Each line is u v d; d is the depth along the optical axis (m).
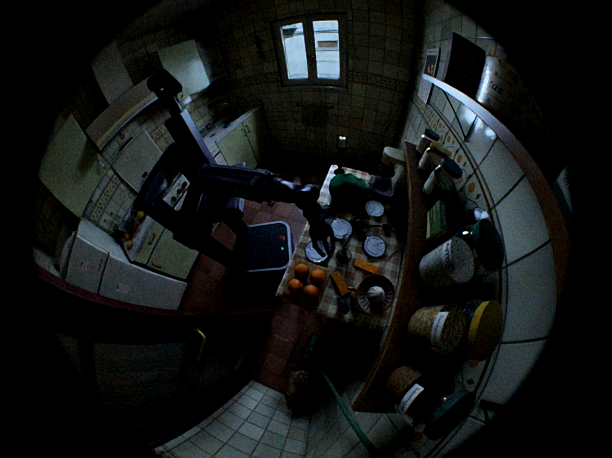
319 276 0.685
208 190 0.663
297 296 0.682
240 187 0.513
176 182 1.096
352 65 0.914
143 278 0.873
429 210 0.313
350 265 0.737
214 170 0.563
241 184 0.501
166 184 1.029
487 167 0.187
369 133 1.579
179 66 0.595
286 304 1.358
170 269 1.211
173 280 1.236
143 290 0.867
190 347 0.384
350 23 0.471
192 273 1.577
